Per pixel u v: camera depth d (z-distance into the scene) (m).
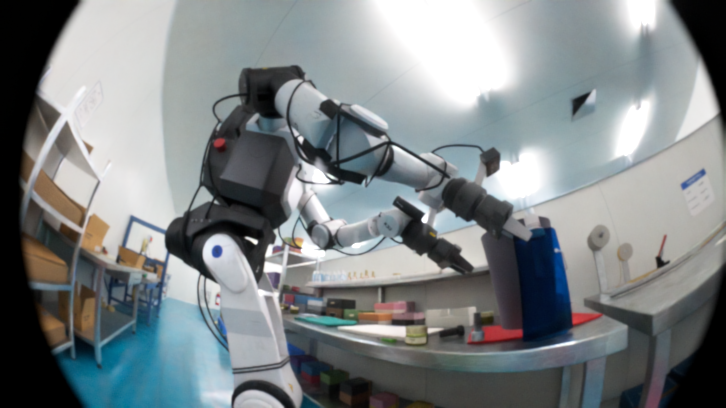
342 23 1.288
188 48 1.167
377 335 0.530
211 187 0.424
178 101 1.691
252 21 1.149
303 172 0.543
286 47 1.435
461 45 1.369
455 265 0.521
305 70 1.670
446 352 0.319
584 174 2.775
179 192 3.760
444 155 2.737
